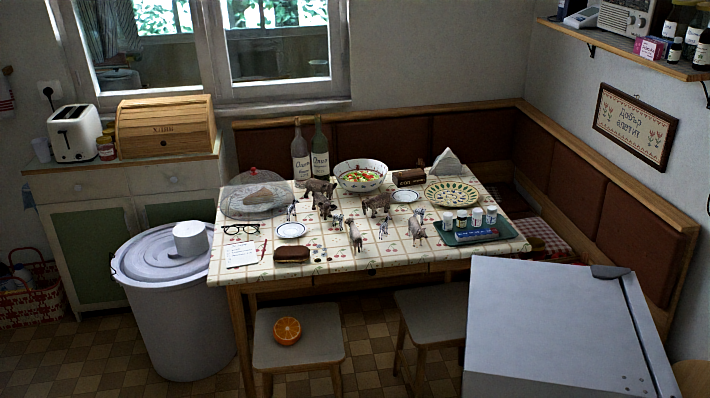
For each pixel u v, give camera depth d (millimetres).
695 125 1731
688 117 1757
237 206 2199
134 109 2481
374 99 2790
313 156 2304
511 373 1253
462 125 2842
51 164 2406
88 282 2662
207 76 2642
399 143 2838
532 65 2771
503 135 2903
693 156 1752
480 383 1274
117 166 2407
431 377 2379
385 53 2689
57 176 2401
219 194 2328
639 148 1991
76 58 2523
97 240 2566
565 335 1356
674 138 1827
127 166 2413
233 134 2768
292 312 2093
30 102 2560
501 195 2864
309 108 2721
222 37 2570
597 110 2221
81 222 2513
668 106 1840
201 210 2571
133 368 2490
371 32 2633
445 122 2820
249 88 2698
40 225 2847
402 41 2674
